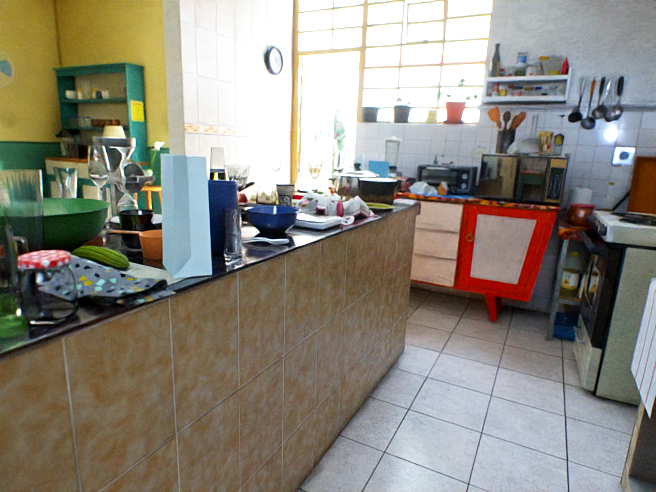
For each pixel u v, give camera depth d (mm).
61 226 941
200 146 2982
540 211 2584
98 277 786
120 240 1173
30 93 4873
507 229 2696
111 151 1348
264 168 3685
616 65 2662
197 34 2815
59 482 651
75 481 676
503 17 2897
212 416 962
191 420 901
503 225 2702
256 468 1167
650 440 1390
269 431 1202
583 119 2729
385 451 1627
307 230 1418
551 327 2638
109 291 714
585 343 2136
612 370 1986
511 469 1561
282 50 3673
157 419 814
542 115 2893
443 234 2870
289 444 1324
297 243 1225
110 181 1405
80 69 4651
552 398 2027
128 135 4785
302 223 1443
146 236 1044
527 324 2897
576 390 2105
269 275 1088
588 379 2039
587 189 2686
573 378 2218
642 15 2559
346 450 1623
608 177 2787
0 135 4669
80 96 4847
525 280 2699
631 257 1866
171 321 811
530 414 1896
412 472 1526
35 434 608
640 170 2678
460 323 2867
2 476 576
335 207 1608
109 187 4436
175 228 844
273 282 1110
